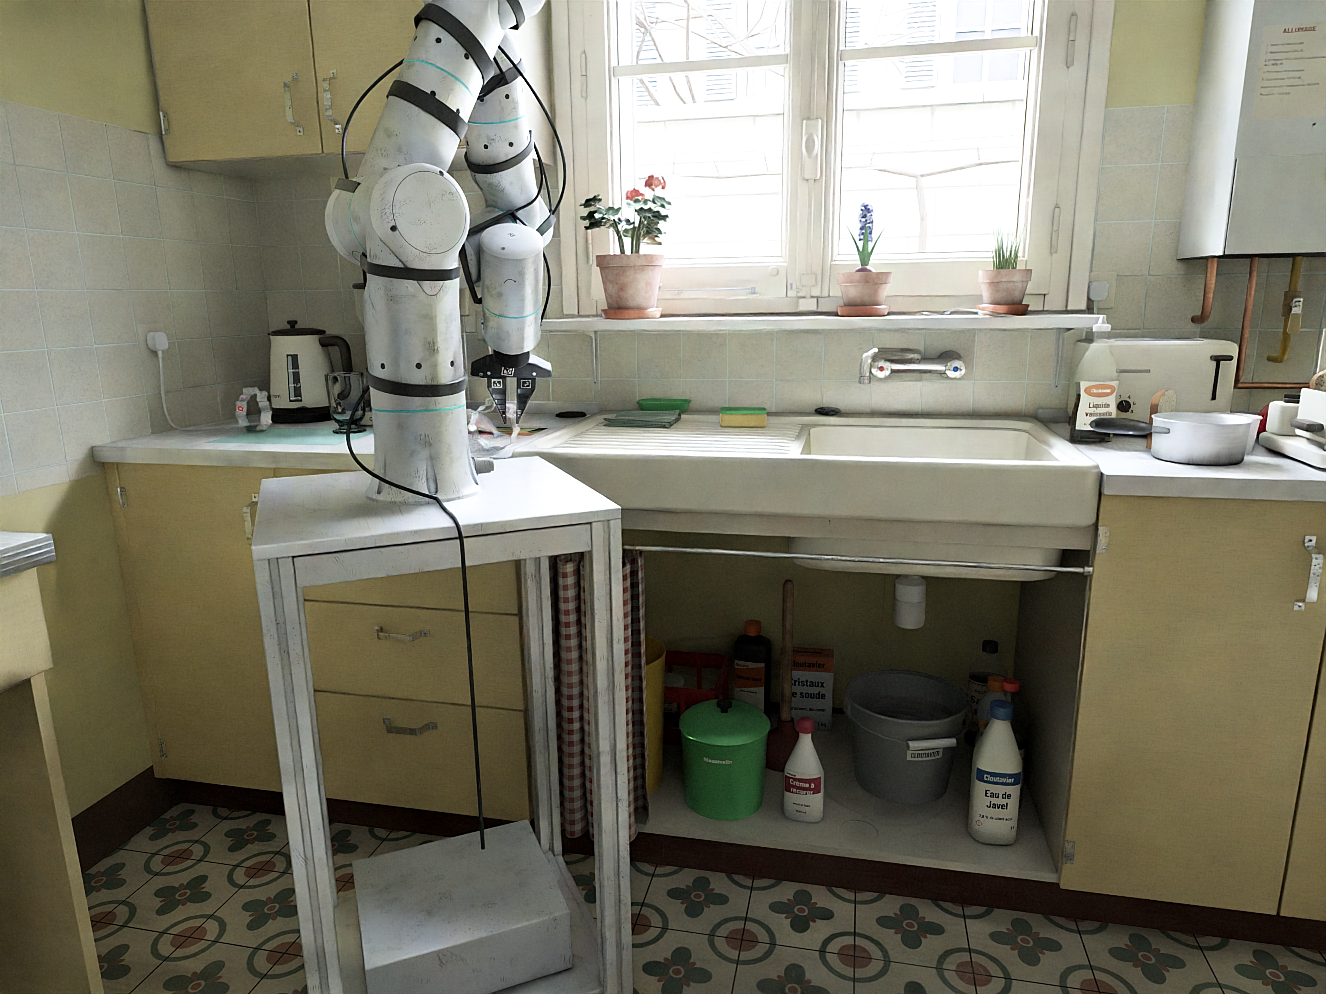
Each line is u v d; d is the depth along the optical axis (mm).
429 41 1151
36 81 1627
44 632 1043
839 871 1709
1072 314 1765
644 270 1851
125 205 1833
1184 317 1822
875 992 1460
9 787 1099
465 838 1476
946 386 1956
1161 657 1426
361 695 1796
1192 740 1445
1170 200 1780
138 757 1920
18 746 1079
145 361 1899
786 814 1748
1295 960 1517
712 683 2247
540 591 1495
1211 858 1483
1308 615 1363
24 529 1637
